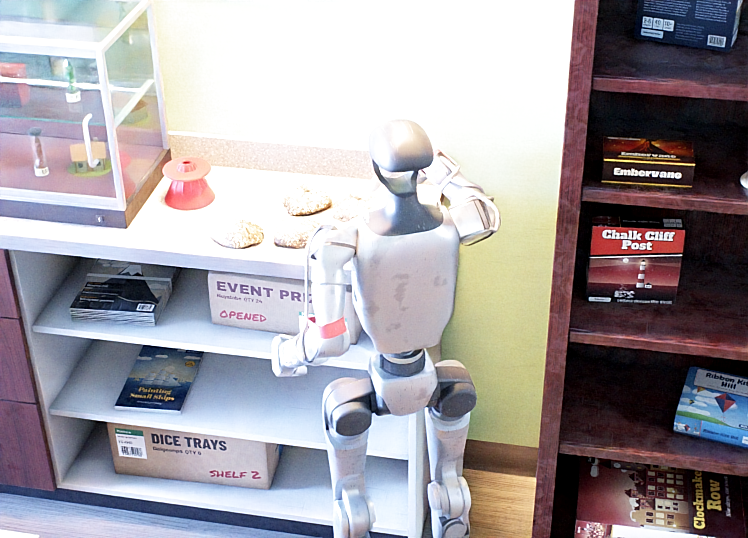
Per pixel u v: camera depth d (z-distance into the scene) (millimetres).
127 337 2916
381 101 2866
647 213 2871
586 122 2396
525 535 3199
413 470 2943
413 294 2405
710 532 2945
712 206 2447
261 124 2964
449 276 2409
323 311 2345
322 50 2826
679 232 2655
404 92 2841
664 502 3031
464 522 2830
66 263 3118
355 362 2818
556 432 2827
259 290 2858
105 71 2580
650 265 2707
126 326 2948
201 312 2993
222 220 2745
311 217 2820
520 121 2821
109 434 3170
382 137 2270
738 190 2473
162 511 3269
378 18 2756
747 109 2685
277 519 3197
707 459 2808
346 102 2886
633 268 2716
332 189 2927
